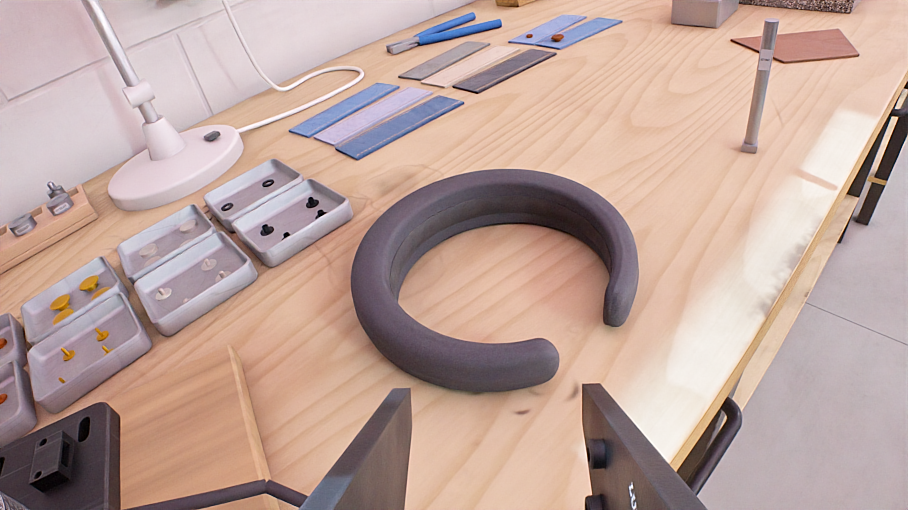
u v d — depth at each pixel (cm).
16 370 27.8
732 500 93.6
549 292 26.9
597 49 54.6
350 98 55.2
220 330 29.6
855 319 119.3
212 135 48.9
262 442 22.8
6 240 42.3
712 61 47.1
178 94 58.8
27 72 47.0
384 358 25.6
